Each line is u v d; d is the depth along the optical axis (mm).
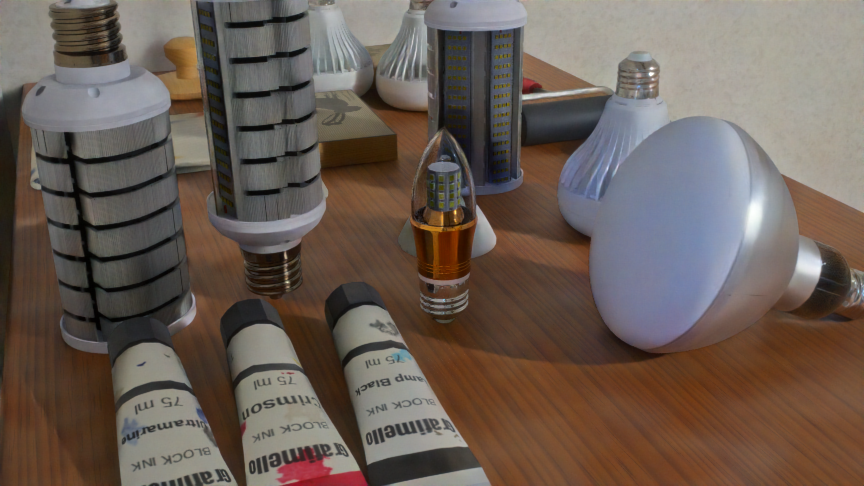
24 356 500
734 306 442
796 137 1437
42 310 547
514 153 716
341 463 403
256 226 502
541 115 793
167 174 516
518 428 436
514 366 485
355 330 468
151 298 502
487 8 659
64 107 452
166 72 1062
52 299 559
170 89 950
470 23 656
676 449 420
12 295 565
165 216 499
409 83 885
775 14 1343
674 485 398
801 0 1349
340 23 924
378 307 482
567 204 624
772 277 448
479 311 540
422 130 854
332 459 404
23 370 487
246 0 456
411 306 546
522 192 710
